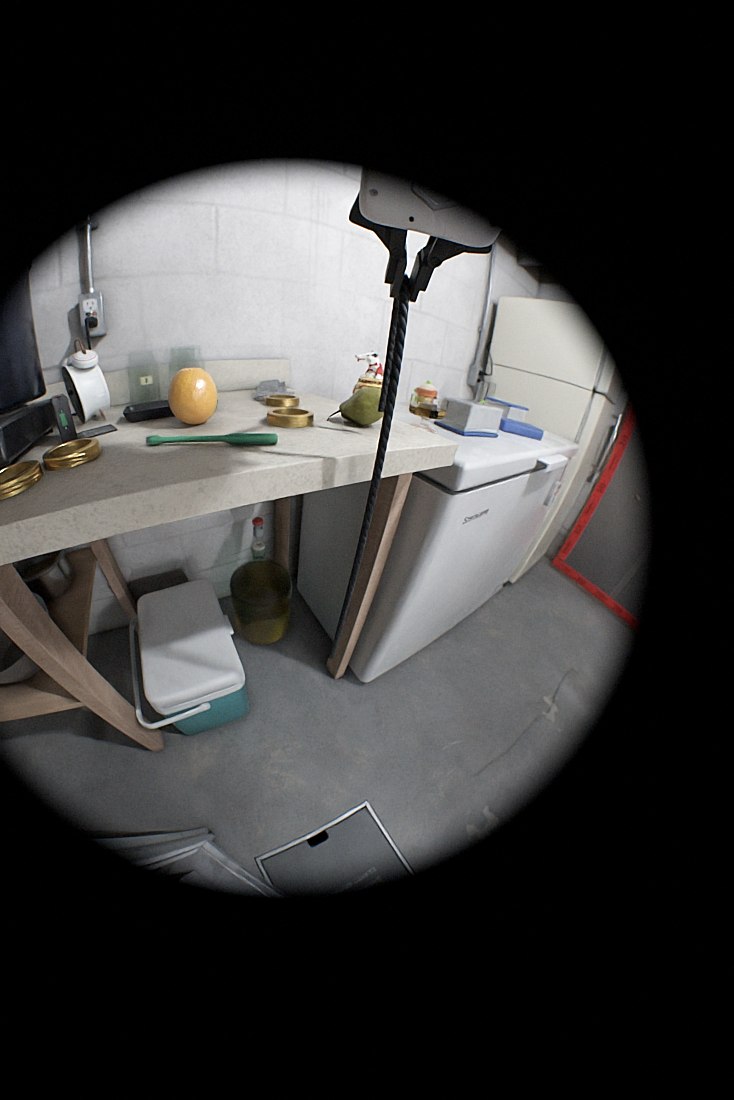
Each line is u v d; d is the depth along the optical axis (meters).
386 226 0.134
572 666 0.827
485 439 0.544
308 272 0.640
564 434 0.846
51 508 0.188
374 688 0.876
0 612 0.253
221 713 0.702
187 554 1.011
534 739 0.629
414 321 0.867
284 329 0.719
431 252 0.141
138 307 0.529
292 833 0.507
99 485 0.222
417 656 0.975
